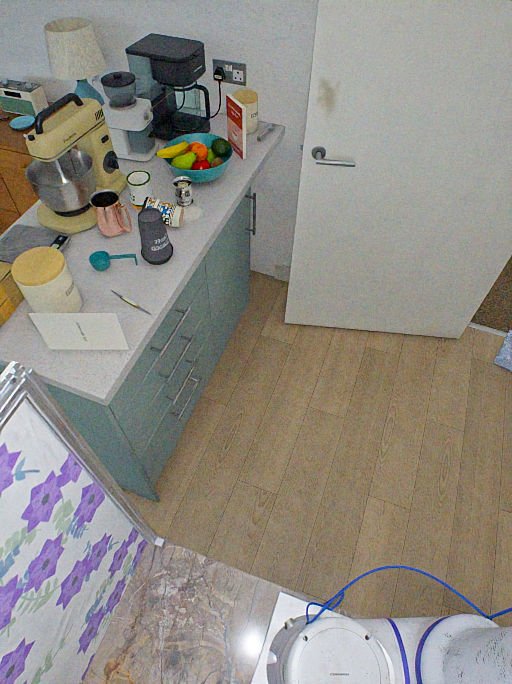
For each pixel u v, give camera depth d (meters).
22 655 0.592
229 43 1.652
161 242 1.274
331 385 2.145
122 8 1.682
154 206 1.370
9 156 1.941
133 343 1.157
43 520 0.555
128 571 0.944
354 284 2.070
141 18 1.689
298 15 1.495
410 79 1.322
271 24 1.549
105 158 1.447
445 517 1.779
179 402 1.678
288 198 2.117
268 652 0.868
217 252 1.582
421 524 1.762
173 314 1.371
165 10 1.634
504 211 1.663
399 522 1.766
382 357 2.247
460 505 1.807
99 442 1.393
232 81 1.759
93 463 0.614
